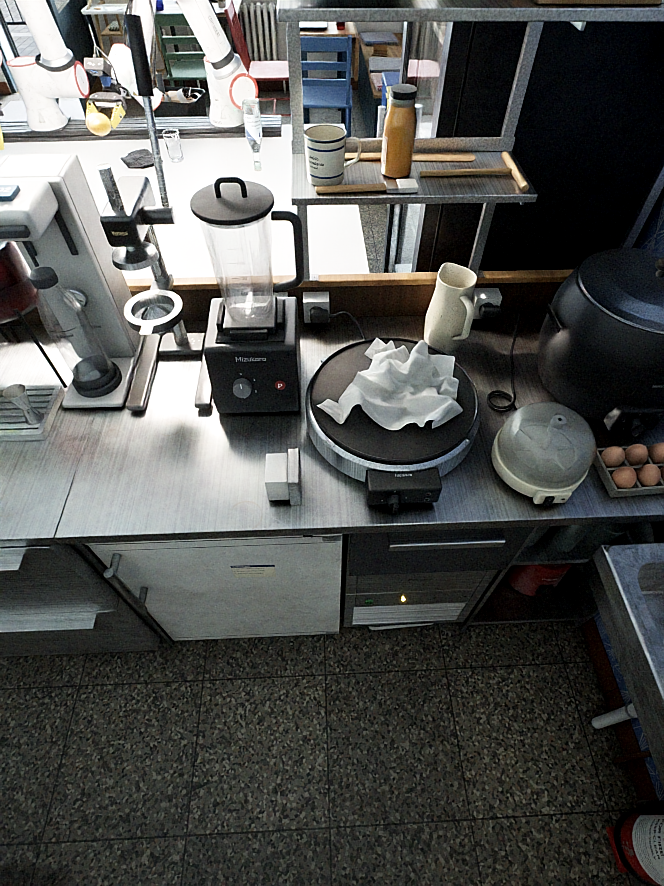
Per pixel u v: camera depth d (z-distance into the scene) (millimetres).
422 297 1285
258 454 1044
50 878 1301
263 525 942
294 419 1104
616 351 928
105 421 1097
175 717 1535
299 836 1359
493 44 952
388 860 1329
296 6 655
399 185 883
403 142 872
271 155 1939
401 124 849
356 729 1518
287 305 1072
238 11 3911
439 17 664
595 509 968
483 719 1537
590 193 1195
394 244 1870
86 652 1536
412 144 886
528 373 1197
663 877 1081
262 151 1961
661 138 1101
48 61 1786
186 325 1298
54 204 859
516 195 889
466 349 1248
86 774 1443
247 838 1356
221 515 955
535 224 1253
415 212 1789
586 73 997
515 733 1514
